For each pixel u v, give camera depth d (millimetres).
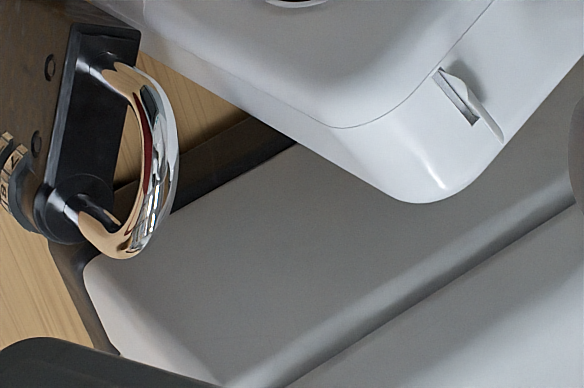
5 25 301
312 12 238
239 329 274
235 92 270
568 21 229
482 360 248
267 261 292
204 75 281
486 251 279
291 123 251
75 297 335
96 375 84
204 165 337
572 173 186
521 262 266
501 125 229
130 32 277
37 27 285
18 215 290
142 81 256
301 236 297
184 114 354
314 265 286
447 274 275
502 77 226
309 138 250
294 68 231
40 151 282
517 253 269
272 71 236
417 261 276
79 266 320
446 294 264
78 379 80
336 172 316
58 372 80
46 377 80
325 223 298
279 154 331
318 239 294
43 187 278
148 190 249
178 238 311
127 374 84
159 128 249
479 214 284
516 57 226
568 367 257
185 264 301
